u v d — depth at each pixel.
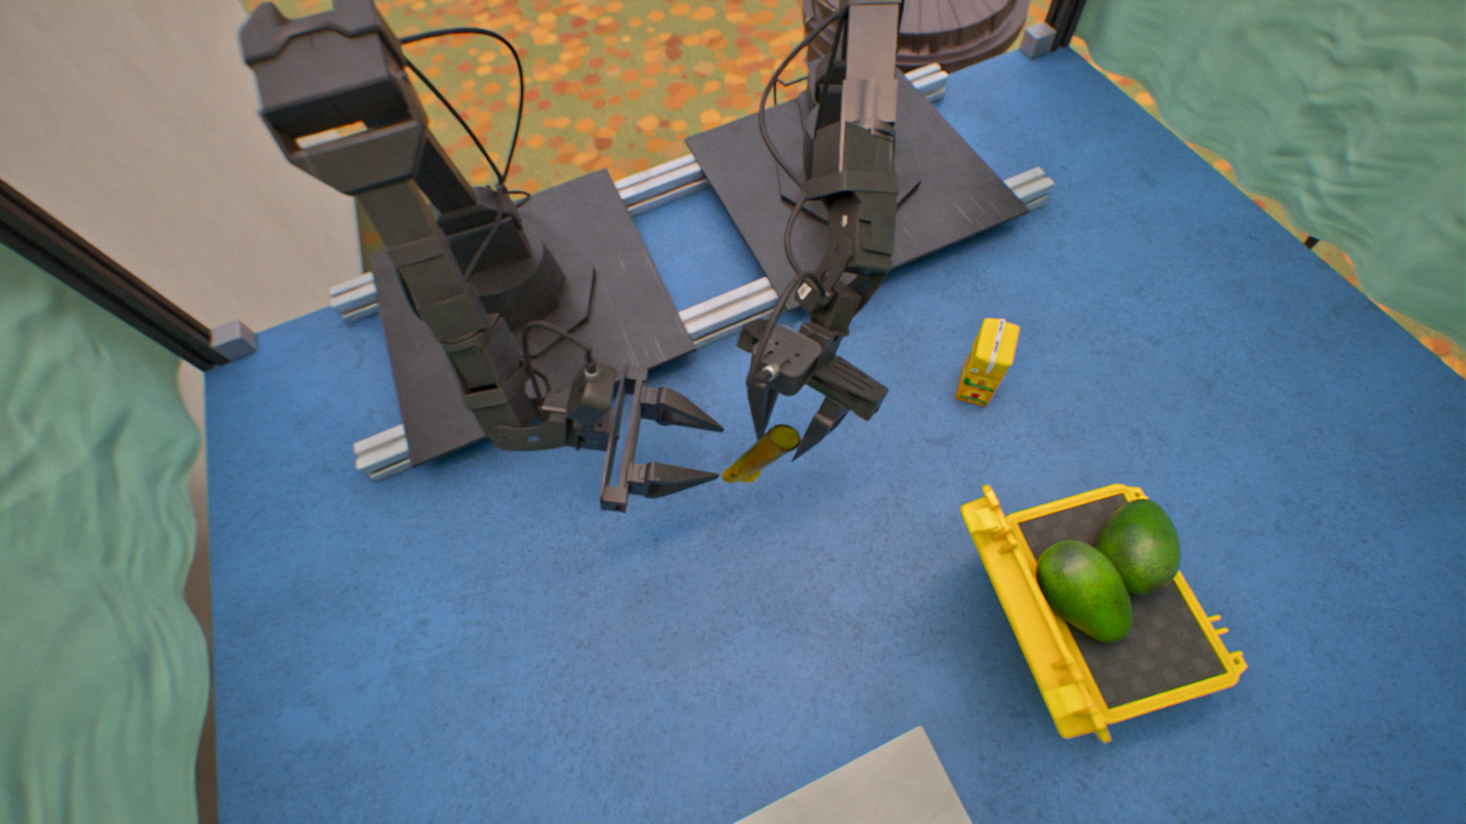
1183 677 0.581
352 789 0.647
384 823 0.631
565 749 0.650
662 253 0.949
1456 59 0.672
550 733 0.658
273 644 0.722
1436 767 0.590
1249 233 0.888
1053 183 0.903
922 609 0.688
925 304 0.872
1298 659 0.640
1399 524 0.693
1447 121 0.705
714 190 0.942
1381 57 0.731
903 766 0.621
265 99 0.431
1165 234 0.898
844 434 0.791
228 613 0.742
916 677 0.657
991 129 1.020
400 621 0.723
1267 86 0.857
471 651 0.702
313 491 0.808
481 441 0.824
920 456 0.770
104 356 0.781
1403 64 0.722
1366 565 0.676
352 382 0.882
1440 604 0.653
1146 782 0.601
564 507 0.773
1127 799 0.596
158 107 1.345
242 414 0.870
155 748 0.632
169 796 0.628
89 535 0.663
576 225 0.924
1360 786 0.588
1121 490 0.663
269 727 0.681
